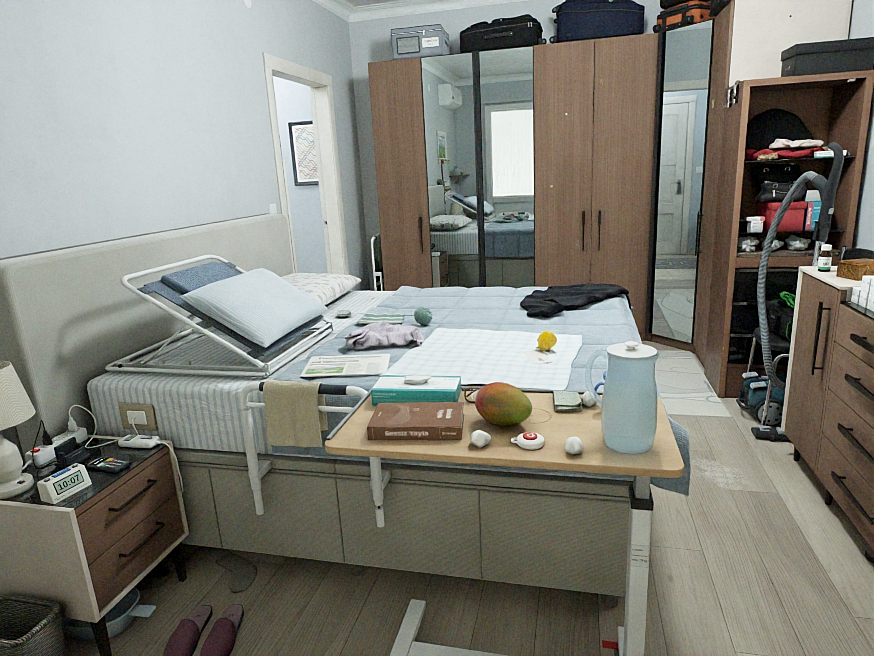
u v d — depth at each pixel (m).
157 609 1.999
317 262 5.737
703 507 2.408
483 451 1.259
